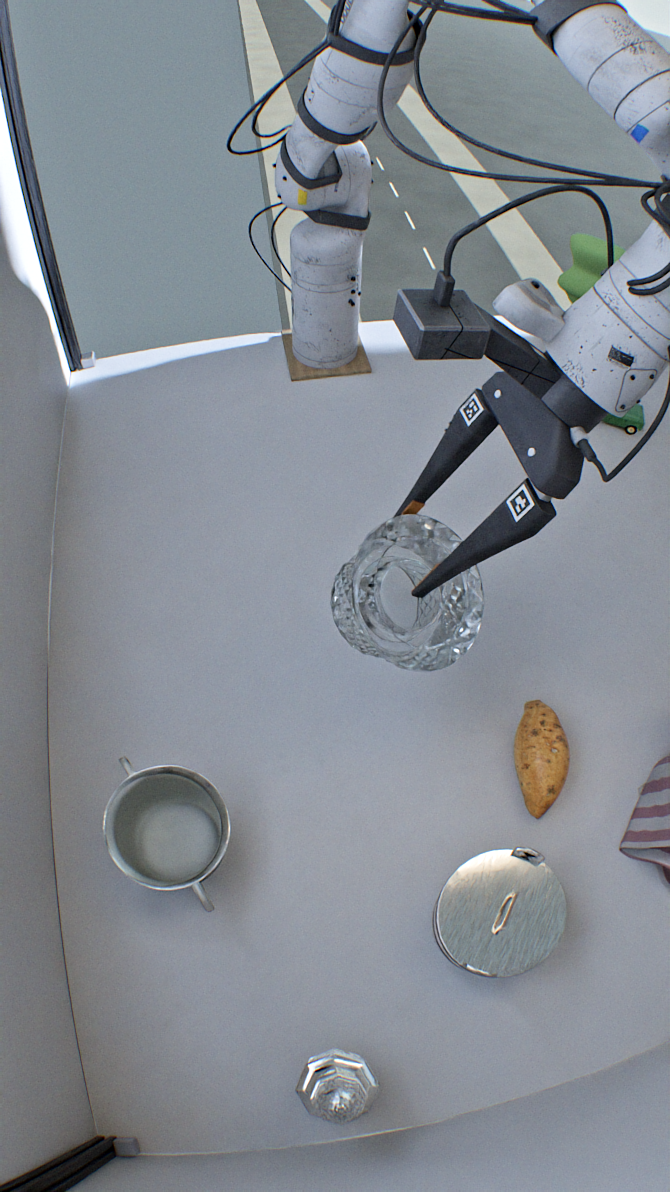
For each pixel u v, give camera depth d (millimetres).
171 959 550
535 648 722
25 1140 323
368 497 823
